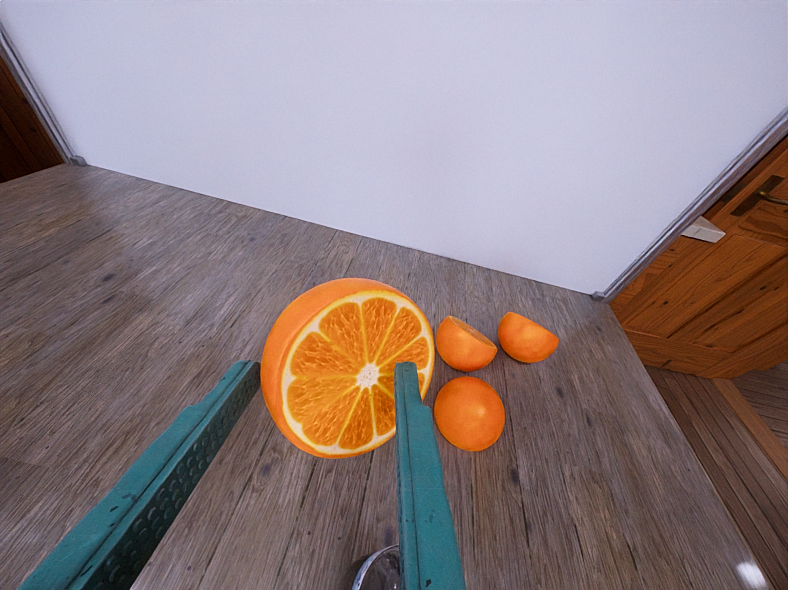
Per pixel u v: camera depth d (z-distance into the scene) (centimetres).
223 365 41.1
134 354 39.8
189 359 40.8
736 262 115.9
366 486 34.0
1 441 30.5
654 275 97.8
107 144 66.2
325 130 56.6
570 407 47.4
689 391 158.7
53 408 33.5
